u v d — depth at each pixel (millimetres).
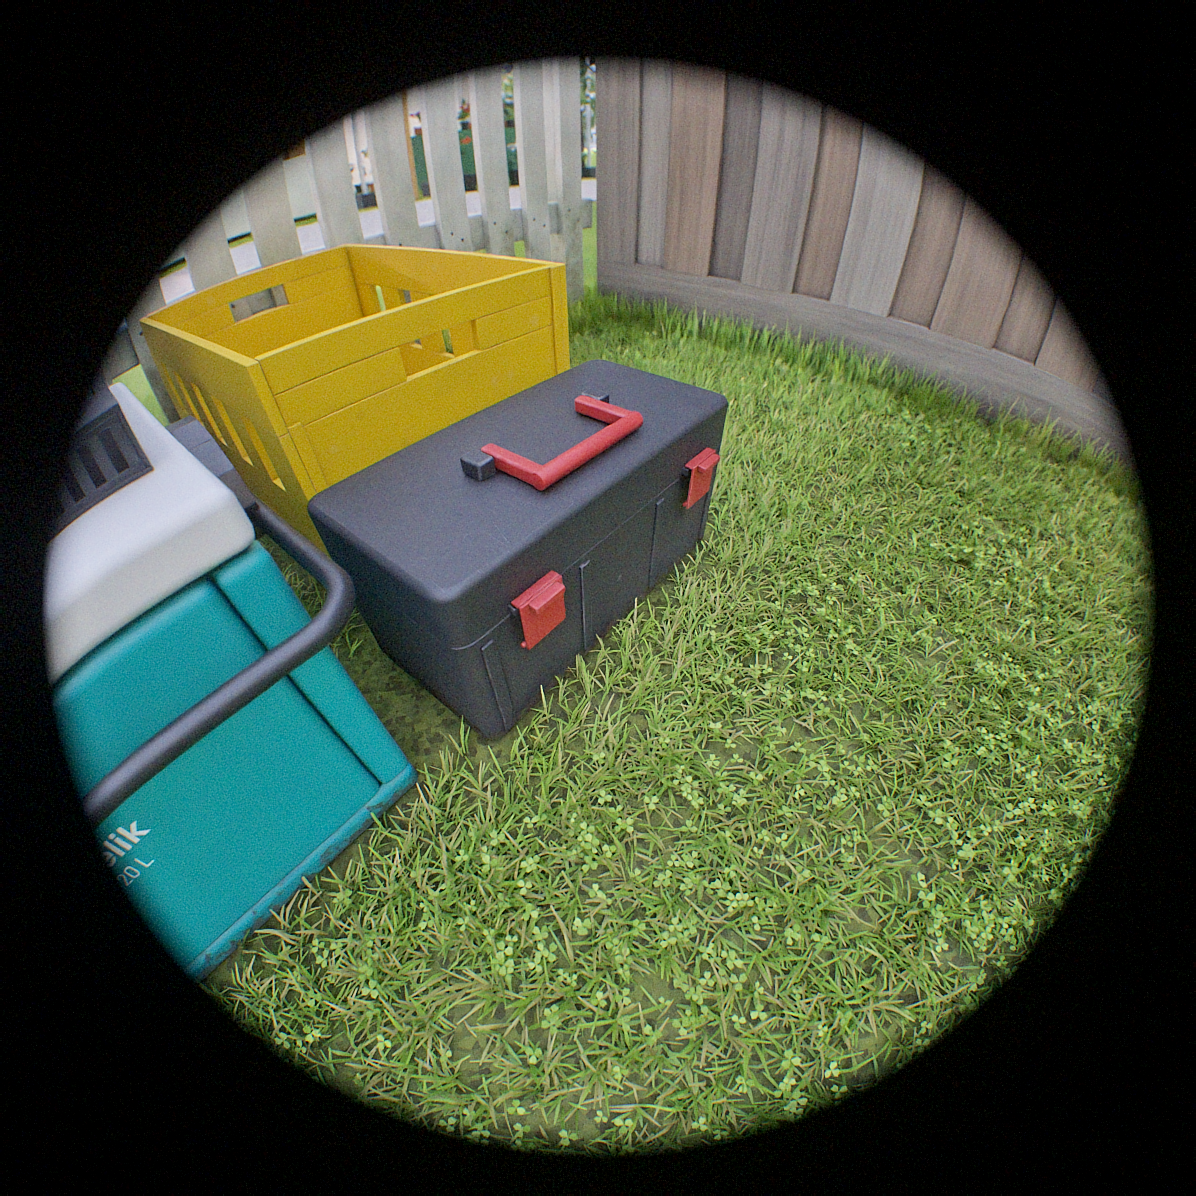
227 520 190
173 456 206
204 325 590
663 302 1173
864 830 370
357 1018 280
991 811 380
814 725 445
